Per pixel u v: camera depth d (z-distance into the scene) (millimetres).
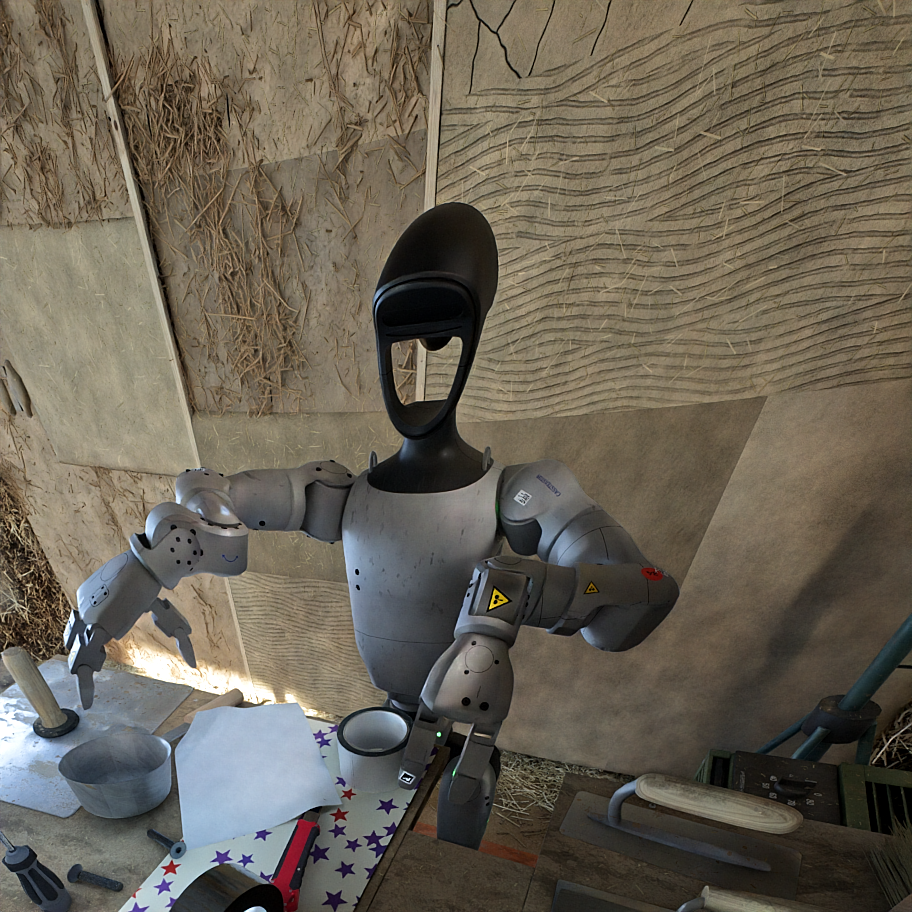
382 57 1106
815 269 1022
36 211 1535
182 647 640
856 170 959
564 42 999
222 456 1659
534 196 1095
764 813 541
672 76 974
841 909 555
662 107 990
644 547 1335
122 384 1683
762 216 1012
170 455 1749
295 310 1353
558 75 1017
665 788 574
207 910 474
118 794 677
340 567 1712
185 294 1467
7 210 1572
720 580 1319
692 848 607
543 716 1732
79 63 1318
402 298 573
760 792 987
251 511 720
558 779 1866
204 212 1345
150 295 1497
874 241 989
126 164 1357
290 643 2006
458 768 553
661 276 1084
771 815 539
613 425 1224
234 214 1331
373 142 1166
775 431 1142
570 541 626
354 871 638
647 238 1066
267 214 1302
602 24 976
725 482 1212
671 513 1275
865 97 925
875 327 1034
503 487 686
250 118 1231
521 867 620
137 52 1264
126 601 561
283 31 1147
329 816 705
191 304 1480
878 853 570
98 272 1528
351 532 749
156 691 958
